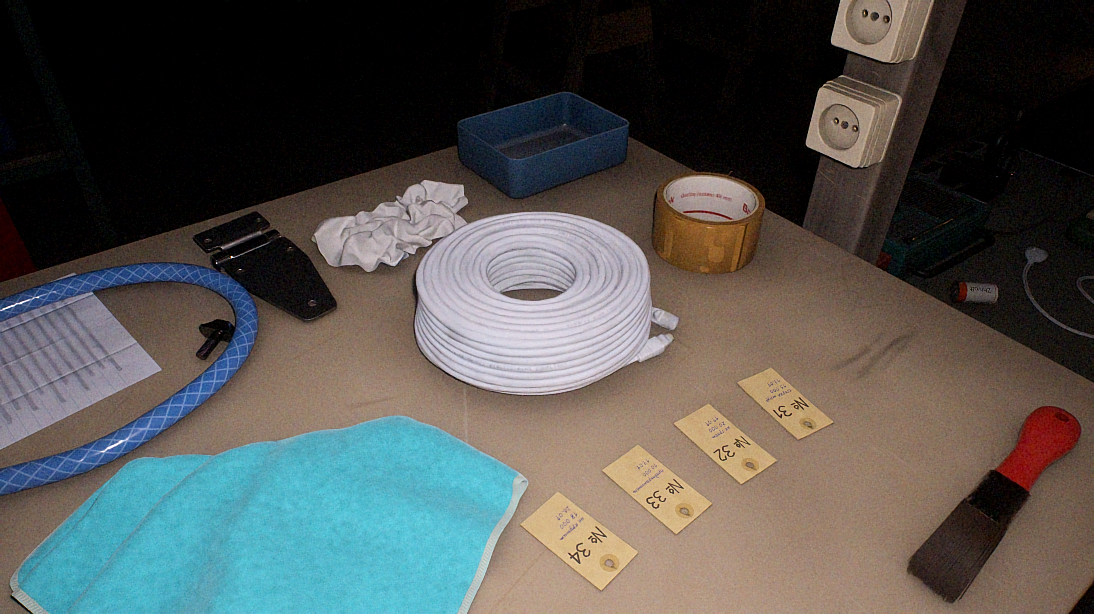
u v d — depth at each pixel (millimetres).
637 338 504
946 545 393
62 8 3707
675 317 550
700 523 420
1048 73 2364
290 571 373
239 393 496
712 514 425
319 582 374
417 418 481
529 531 413
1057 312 1141
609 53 2545
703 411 489
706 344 545
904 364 531
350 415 482
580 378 478
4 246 1561
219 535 381
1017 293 1179
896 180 668
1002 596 386
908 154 656
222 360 498
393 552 397
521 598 382
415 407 489
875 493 439
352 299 581
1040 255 1247
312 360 524
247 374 511
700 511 426
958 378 520
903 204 1261
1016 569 399
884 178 651
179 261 617
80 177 1845
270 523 392
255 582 360
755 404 496
